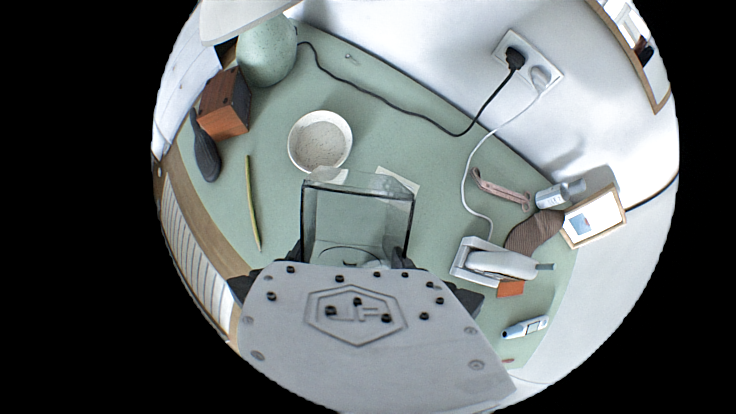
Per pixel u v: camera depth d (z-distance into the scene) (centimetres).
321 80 37.3
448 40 33.1
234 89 23.1
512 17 23.7
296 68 36.8
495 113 40.7
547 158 41.2
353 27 40.0
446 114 42.0
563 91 27.8
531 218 38.1
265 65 27.7
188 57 53.5
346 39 44.1
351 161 33.3
